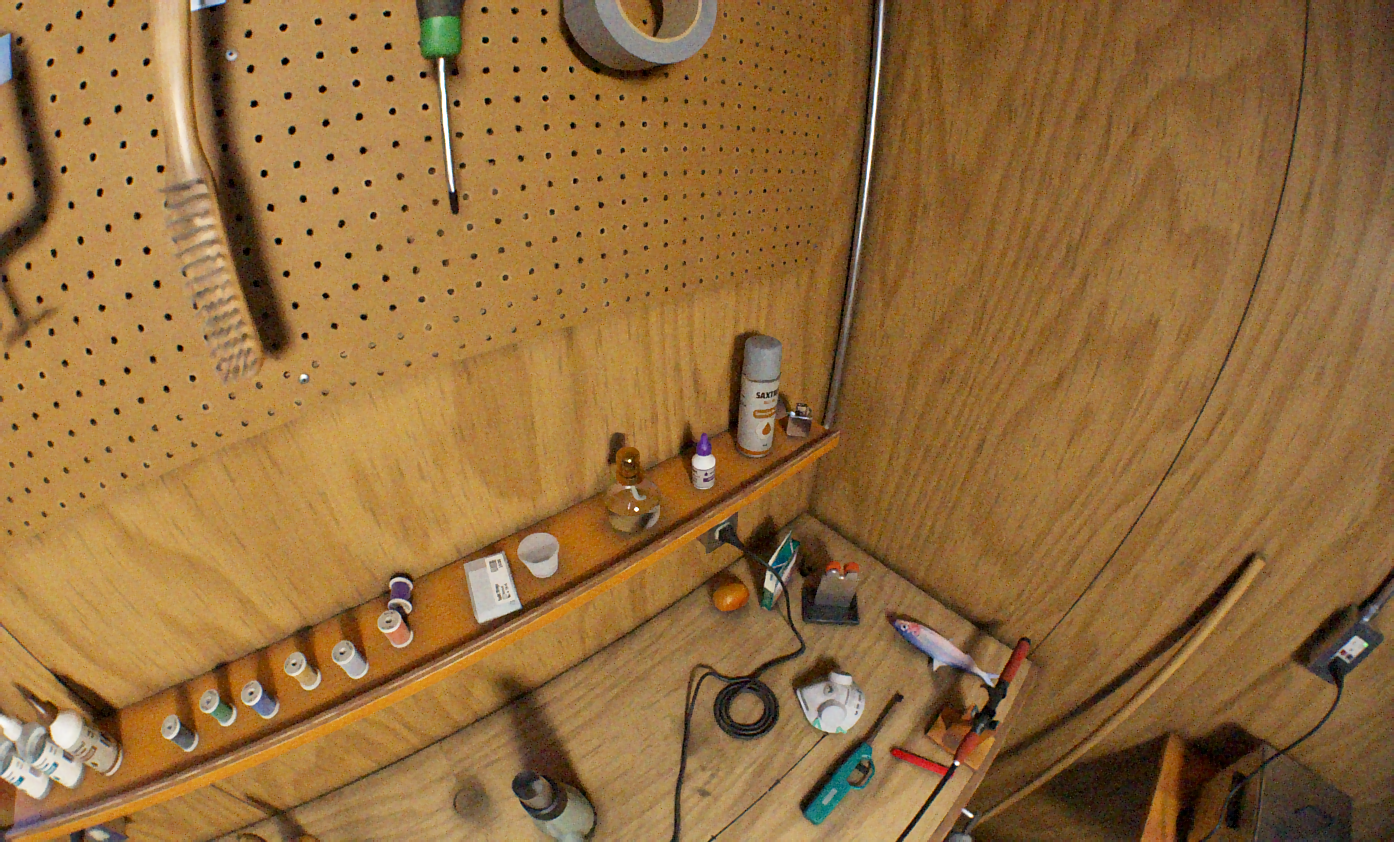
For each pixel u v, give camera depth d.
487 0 0.256
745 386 0.624
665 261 0.490
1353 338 0.218
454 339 0.369
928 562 0.864
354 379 0.323
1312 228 0.234
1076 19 0.363
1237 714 0.371
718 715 0.661
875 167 0.684
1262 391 0.335
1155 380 0.456
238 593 0.303
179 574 0.252
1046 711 0.702
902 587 0.888
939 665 0.711
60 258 0.115
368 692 0.320
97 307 0.147
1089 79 0.390
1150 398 0.467
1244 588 0.363
